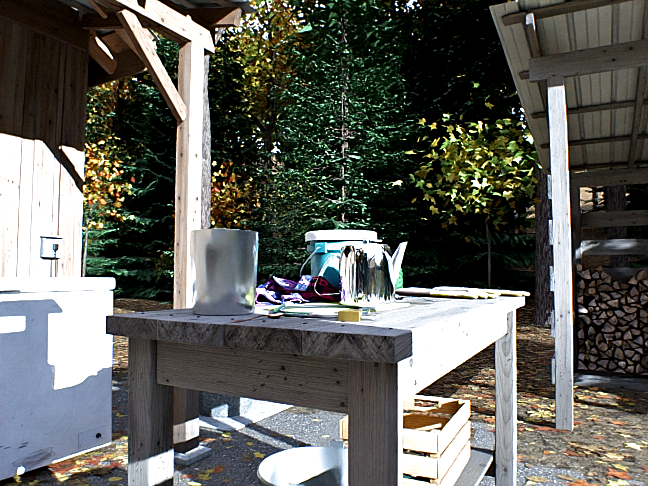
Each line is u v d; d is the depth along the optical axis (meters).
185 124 2.408
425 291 1.655
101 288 2.389
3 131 2.669
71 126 3.016
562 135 2.811
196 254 0.977
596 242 4.625
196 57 2.442
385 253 1.204
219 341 0.818
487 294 1.525
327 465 1.193
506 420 1.714
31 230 2.785
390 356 0.673
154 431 0.950
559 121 2.822
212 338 0.825
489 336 1.455
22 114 2.763
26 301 2.066
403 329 0.743
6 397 1.976
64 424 2.194
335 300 1.326
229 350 0.871
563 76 2.824
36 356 2.095
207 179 9.124
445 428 1.386
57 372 2.176
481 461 1.678
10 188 2.698
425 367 0.928
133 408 0.964
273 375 0.824
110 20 2.911
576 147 4.397
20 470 2.009
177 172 2.417
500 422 1.723
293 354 0.807
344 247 1.241
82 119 3.101
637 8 2.578
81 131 3.094
